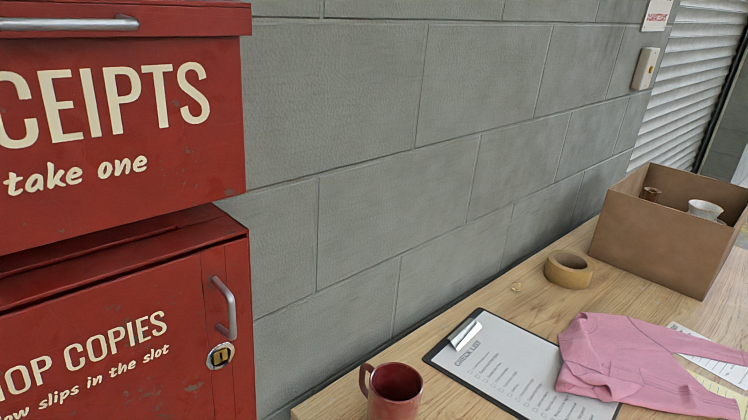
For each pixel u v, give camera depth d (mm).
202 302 478
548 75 1051
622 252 1243
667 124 3126
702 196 1394
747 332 1051
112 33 337
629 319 1057
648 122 2806
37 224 354
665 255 1173
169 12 359
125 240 457
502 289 1129
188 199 433
